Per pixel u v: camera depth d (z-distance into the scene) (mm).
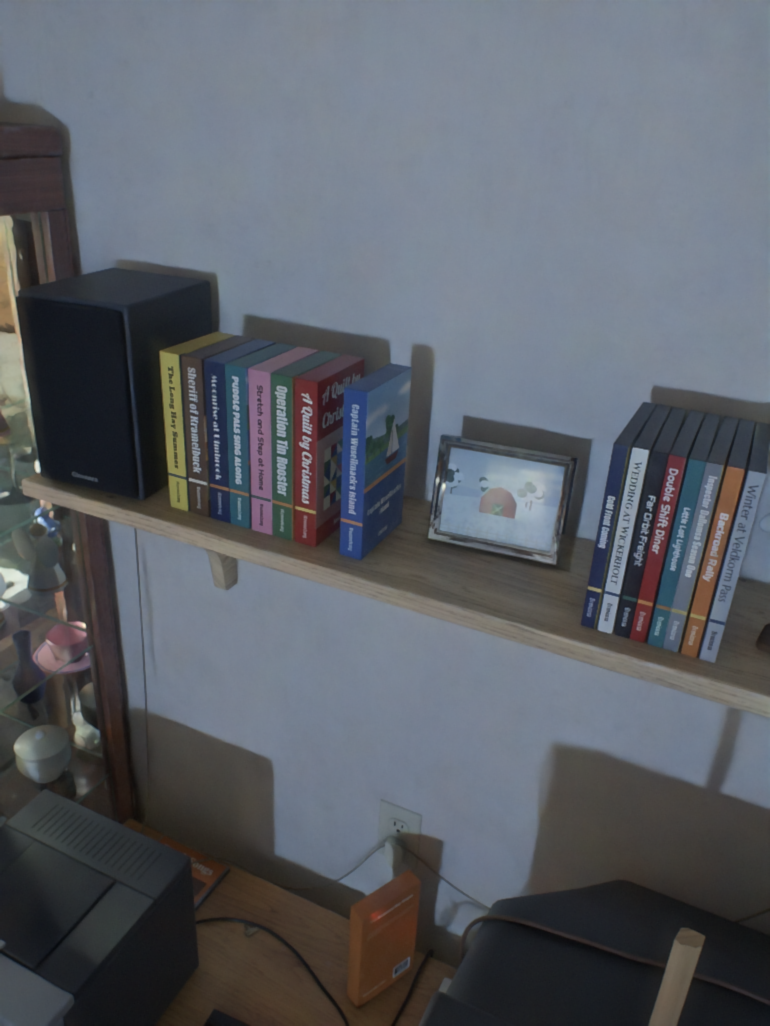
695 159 777
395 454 917
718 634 749
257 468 913
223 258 1041
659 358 860
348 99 897
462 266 913
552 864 1191
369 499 881
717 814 1040
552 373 915
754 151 755
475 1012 731
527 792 1160
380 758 1259
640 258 831
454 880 1291
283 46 905
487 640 1090
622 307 856
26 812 1205
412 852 1282
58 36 1021
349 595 1162
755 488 686
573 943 808
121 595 1374
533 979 769
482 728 1150
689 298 825
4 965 995
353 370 904
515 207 864
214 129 979
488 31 812
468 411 976
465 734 1168
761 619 833
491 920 834
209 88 961
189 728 1431
